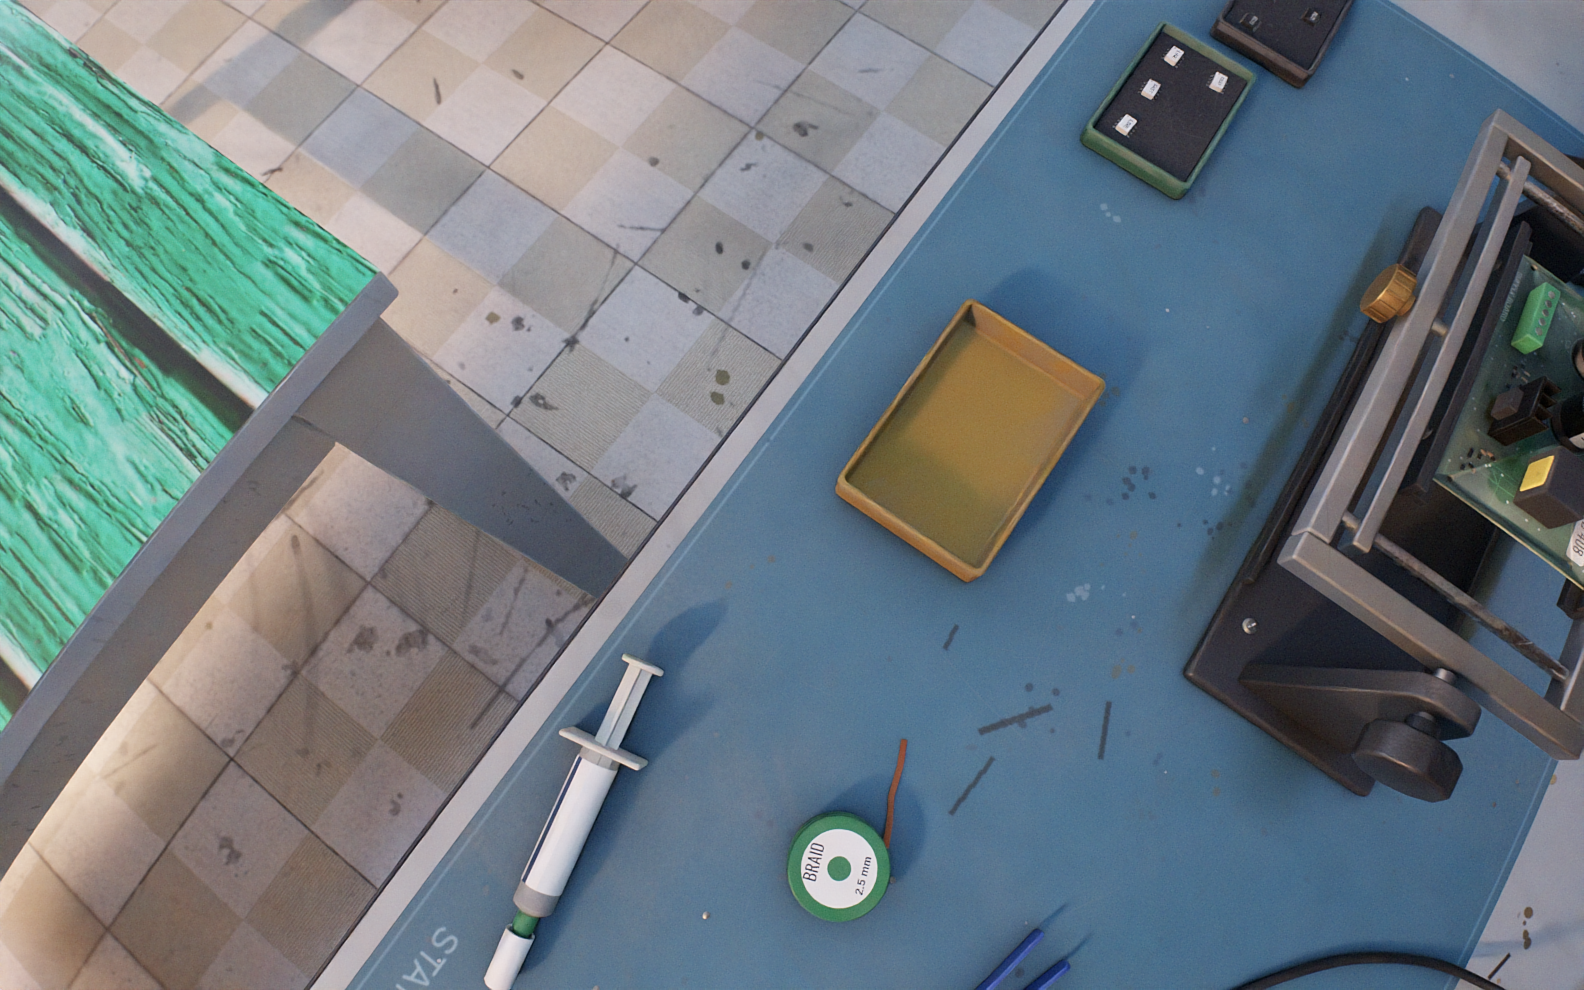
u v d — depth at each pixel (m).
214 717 1.125
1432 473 0.293
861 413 0.402
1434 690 0.266
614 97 1.390
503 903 0.345
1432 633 0.277
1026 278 0.422
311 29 1.429
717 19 1.434
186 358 0.282
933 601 0.380
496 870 0.348
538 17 1.434
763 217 1.334
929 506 0.388
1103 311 0.418
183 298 0.288
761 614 0.377
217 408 0.277
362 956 0.340
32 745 0.278
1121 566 0.385
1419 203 0.439
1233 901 0.347
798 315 1.291
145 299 0.288
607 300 1.294
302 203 1.334
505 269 1.305
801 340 0.415
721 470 0.397
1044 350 0.390
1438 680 0.267
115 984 1.026
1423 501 0.296
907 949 0.342
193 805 1.093
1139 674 0.372
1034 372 0.406
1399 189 0.441
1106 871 0.351
